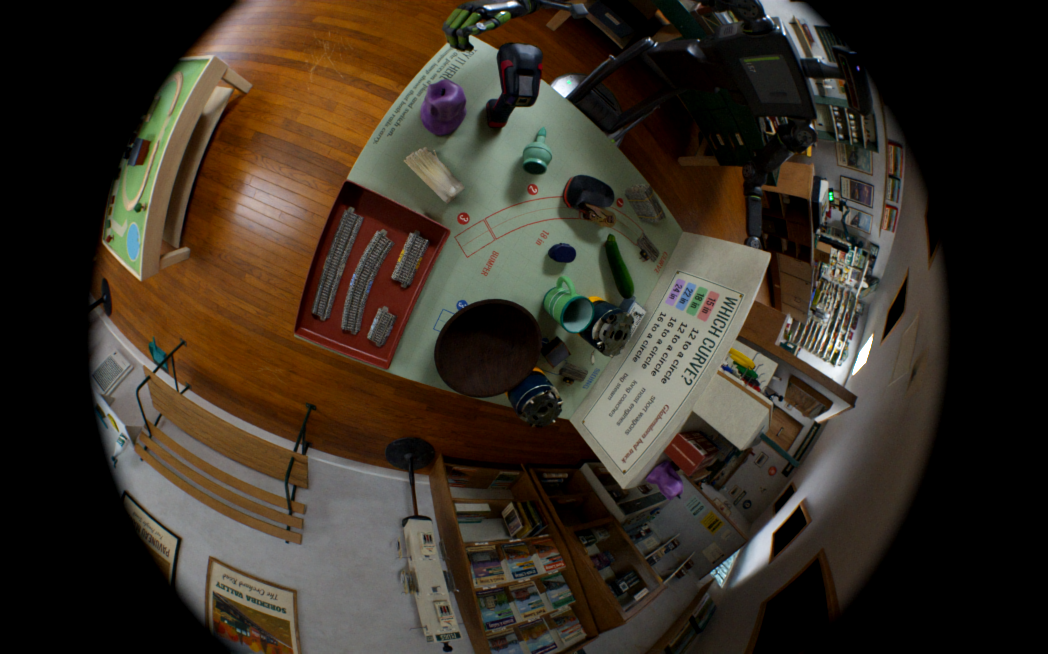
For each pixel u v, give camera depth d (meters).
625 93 1.197
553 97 0.435
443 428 1.770
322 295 0.431
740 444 0.422
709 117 0.879
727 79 0.339
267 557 0.527
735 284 0.545
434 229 0.481
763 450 4.036
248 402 1.084
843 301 2.848
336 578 0.728
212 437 0.662
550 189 0.534
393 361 0.564
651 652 0.679
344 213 0.391
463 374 0.607
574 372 0.782
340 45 0.538
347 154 0.888
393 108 0.343
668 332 0.692
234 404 1.029
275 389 1.159
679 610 1.139
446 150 0.423
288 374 1.173
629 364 0.772
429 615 0.667
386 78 0.768
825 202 1.136
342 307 0.466
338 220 0.396
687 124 1.443
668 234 0.718
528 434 2.133
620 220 0.633
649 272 0.748
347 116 0.792
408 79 0.815
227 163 0.547
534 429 2.132
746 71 0.246
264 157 0.671
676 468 0.718
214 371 0.892
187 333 0.706
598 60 1.035
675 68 0.501
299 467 0.972
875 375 1.035
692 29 0.398
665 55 0.463
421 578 0.858
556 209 0.560
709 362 0.555
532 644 0.769
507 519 1.712
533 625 0.922
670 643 0.741
